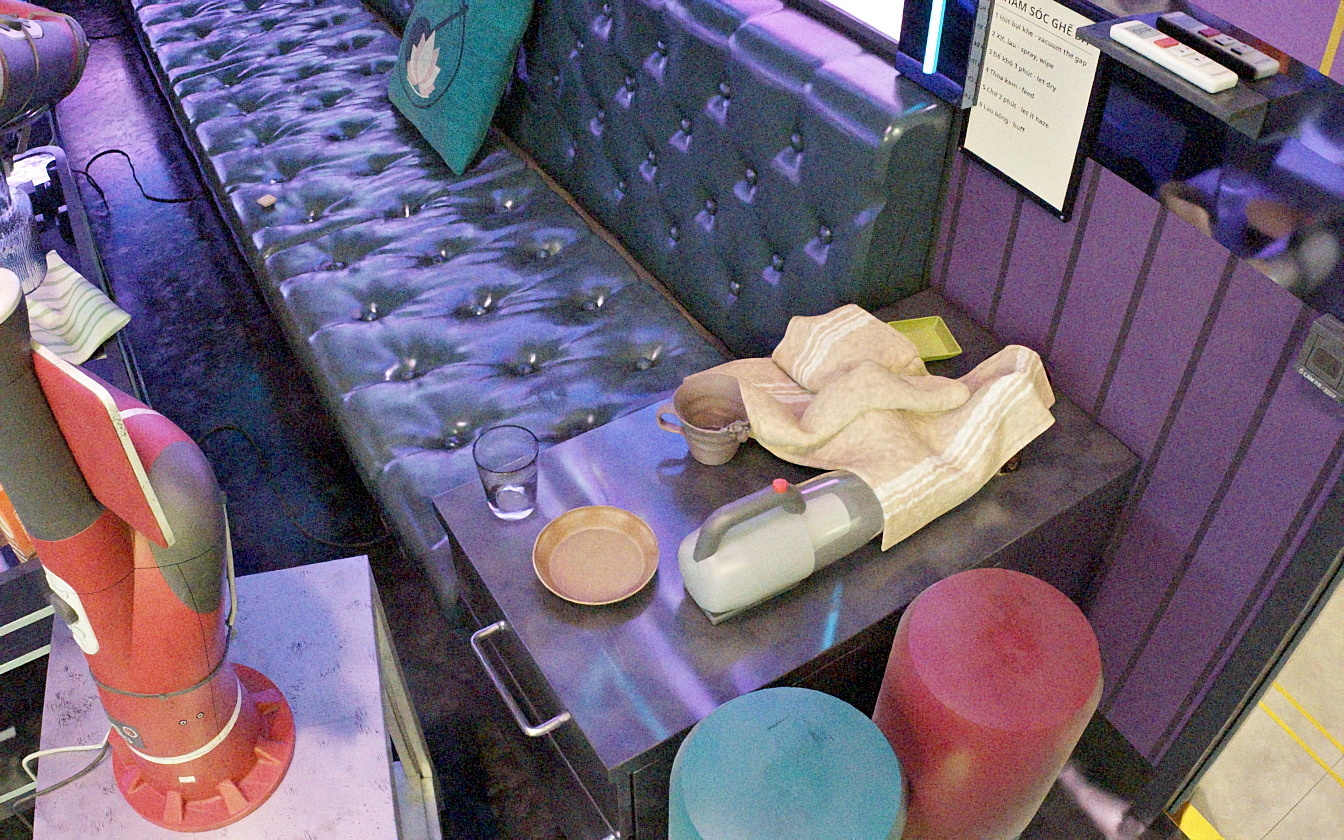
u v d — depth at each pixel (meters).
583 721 1.158
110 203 3.003
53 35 0.893
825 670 1.261
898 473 1.299
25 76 0.814
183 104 2.571
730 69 1.700
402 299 1.995
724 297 1.941
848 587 1.294
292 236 2.128
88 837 1.013
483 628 1.487
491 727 1.834
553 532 1.326
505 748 1.806
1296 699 1.871
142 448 0.901
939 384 1.415
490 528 1.348
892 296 1.682
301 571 1.282
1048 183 1.411
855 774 1.052
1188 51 1.103
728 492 1.400
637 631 1.244
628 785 1.167
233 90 2.602
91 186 3.077
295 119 2.482
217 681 0.981
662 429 1.428
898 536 1.320
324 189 2.257
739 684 1.196
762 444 1.399
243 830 1.037
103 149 3.240
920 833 1.273
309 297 1.982
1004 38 1.374
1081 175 1.364
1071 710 1.111
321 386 1.853
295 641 1.209
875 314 1.666
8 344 0.690
